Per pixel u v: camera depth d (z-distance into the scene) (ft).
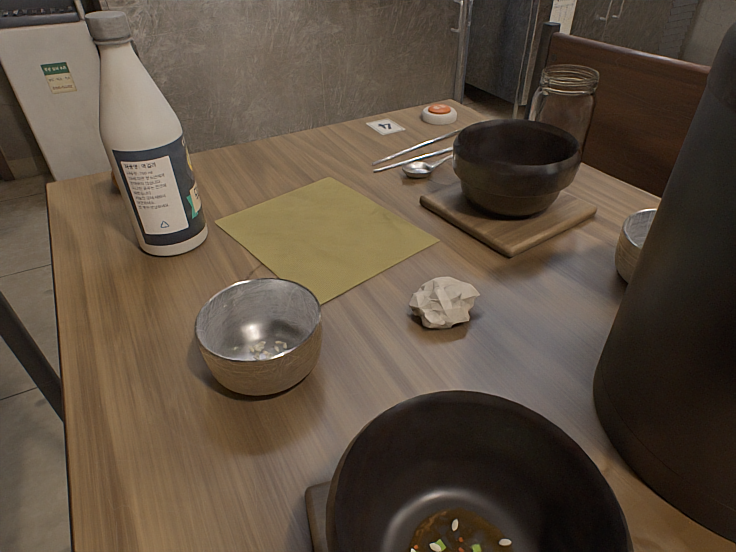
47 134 6.281
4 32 5.595
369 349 1.478
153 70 6.053
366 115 7.803
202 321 1.351
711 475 0.993
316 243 1.913
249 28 6.294
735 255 0.816
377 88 7.644
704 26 9.654
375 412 1.302
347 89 7.424
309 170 2.418
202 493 1.138
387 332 1.533
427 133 2.753
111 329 1.565
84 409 1.328
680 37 9.627
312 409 1.312
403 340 1.505
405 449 1.000
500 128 2.093
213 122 6.699
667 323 0.978
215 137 6.817
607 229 1.966
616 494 1.123
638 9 8.680
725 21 9.332
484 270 1.772
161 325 1.575
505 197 1.845
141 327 1.569
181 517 1.097
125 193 1.717
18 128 7.249
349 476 0.860
